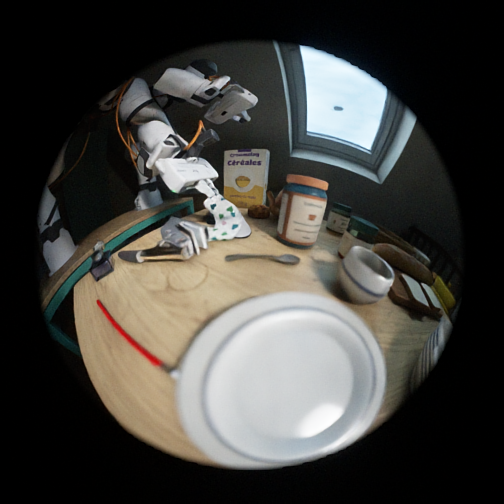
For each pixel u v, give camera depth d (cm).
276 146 62.6
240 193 50.6
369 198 63.5
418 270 11.9
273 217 43.9
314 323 10.7
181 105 32.4
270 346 9.4
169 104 21.2
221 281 16.8
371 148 36.3
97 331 5.4
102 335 5.6
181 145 17.3
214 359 7.2
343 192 75.2
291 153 67.7
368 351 6.0
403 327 6.9
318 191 18.5
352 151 48.1
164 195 175.6
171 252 17.2
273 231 32.6
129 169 98.1
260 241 27.3
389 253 18.3
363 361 5.5
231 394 5.4
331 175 66.8
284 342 9.7
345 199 80.6
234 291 15.5
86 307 6.7
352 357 6.7
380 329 8.7
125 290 12.5
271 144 62.1
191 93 9.7
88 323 5.2
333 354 7.8
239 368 7.5
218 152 79.5
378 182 46.3
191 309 12.6
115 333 6.9
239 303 14.0
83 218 43.1
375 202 62.4
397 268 17.4
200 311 12.6
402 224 55.9
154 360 6.2
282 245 26.4
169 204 51.0
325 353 8.1
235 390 5.8
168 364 6.8
